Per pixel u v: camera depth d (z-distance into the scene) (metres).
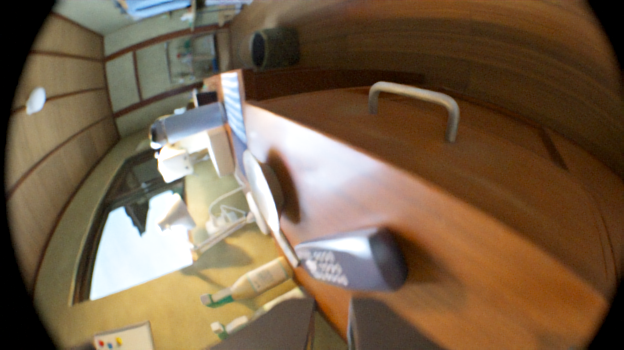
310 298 0.079
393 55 0.758
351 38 0.900
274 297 0.434
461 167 0.104
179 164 0.597
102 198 0.779
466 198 0.069
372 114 0.202
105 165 1.238
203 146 0.835
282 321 0.060
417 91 0.149
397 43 0.712
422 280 0.098
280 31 1.196
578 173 0.097
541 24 0.192
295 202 0.225
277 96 0.389
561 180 0.081
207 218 0.683
